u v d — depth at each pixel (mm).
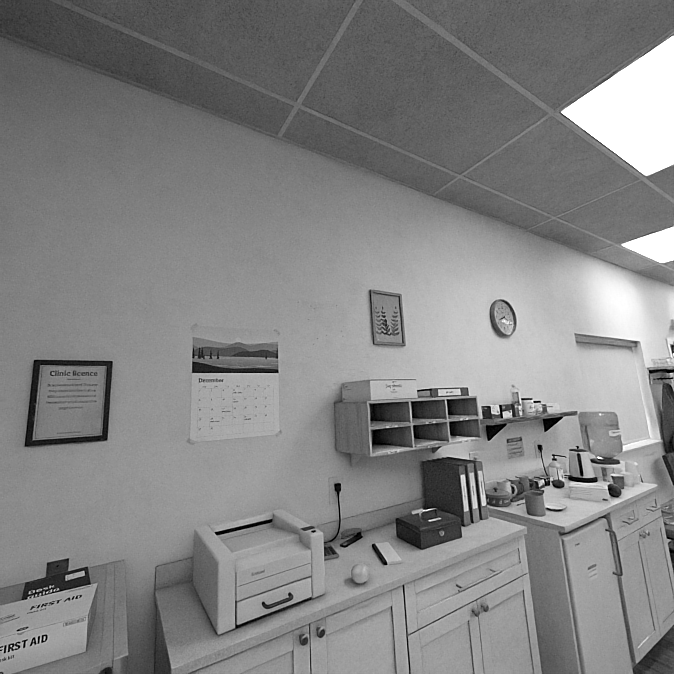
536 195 2669
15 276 1264
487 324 2680
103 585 1089
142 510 1336
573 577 1732
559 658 1714
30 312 1268
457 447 2276
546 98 1788
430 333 2335
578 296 3563
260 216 1827
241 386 1614
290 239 1897
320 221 2025
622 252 3876
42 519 1186
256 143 1894
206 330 1578
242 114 1798
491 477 2395
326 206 2068
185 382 1496
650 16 1413
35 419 1218
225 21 1359
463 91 1723
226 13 1331
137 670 1244
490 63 1580
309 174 2044
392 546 1593
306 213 1983
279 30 1401
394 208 2370
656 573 2179
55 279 1324
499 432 2525
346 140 2012
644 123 1979
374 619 1251
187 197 1644
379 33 1431
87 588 924
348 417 1727
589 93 1761
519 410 2467
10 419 1189
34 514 1178
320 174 2087
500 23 1414
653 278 4851
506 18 1396
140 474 1353
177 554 1370
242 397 1608
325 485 1747
